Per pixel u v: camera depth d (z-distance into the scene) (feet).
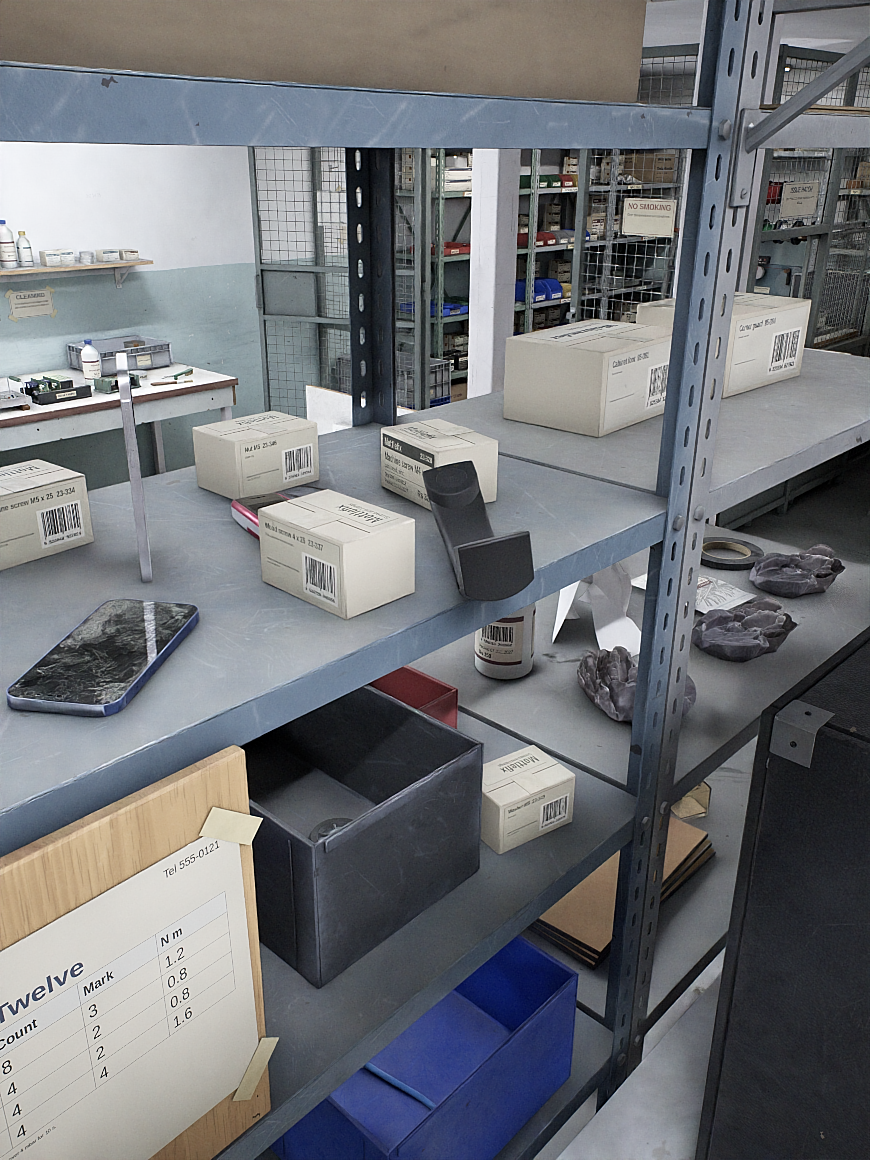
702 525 3.274
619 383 3.855
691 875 4.956
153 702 1.993
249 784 3.665
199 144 1.598
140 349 16.029
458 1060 3.948
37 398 14.235
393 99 1.858
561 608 4.763
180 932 1.962
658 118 2.481
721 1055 3.250
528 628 4.370
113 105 1.482
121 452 17.407
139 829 1.818
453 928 3.025
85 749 1.838
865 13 13.406
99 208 15.946
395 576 2.421
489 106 2.044
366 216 3.727
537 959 3.821
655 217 14.270
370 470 3.436
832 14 13.473
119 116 1.492
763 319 4.509
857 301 18.003
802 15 13.549
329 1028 2.684
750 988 3.070
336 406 11.230
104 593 2.474
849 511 18.119
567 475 3.404
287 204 18.511
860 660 3.029
